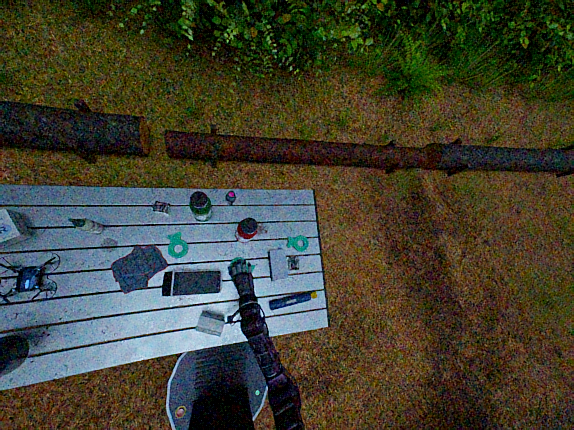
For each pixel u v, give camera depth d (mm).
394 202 2150
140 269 797
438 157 2192
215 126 1665
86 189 846
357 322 1759
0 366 618
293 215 1043
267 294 925
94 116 1400
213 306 861
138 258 816
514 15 2471
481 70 2302
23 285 712
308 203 1078
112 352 750
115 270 803
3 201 778
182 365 1191
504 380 1977
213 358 1234
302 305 951
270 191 1042
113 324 768
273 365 742
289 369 1547
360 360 1692
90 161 1513
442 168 2290
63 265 774
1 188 785
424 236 2145
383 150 2029
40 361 705
